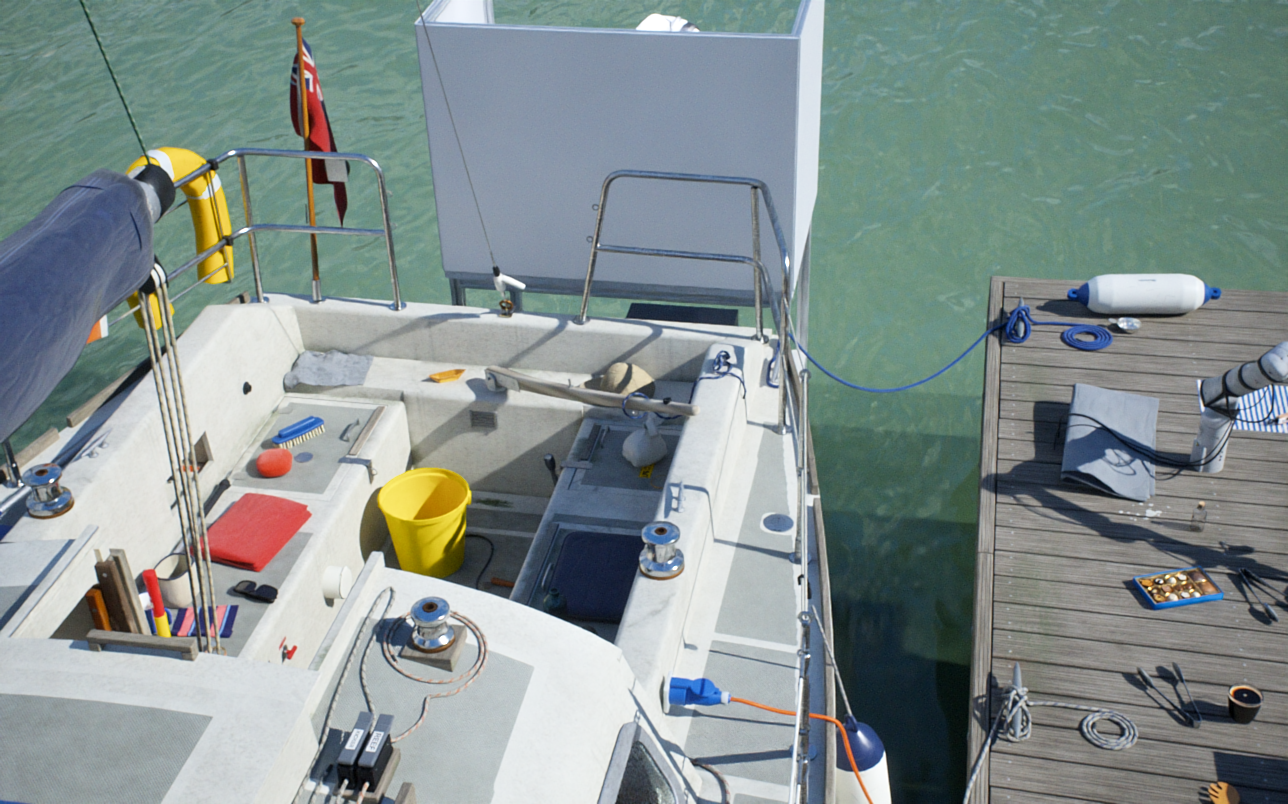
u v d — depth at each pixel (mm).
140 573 4855
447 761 3198
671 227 5616
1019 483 5385
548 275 5818
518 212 5702
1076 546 5098
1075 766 4331
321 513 5145
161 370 3595
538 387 5391
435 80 5491
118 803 2903
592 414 5546
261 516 5064
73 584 3624
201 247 5618
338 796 3048
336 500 5201
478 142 5585
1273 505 5251
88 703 3112
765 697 3993
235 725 3060
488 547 5552
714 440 4662
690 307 6433
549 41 5335
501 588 5365
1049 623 4802
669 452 5356
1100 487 5301
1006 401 5797
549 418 5589
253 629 4690
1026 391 5848
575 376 5703
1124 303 6193
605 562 4814
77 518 4522
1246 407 5708
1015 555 5071
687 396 5567
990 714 4502
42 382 2857
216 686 3194
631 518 5062
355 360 5836
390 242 5626
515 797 3181
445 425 5698
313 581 4992
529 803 3182
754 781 3743
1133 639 4736
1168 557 5041
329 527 5095
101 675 3176
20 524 4450
